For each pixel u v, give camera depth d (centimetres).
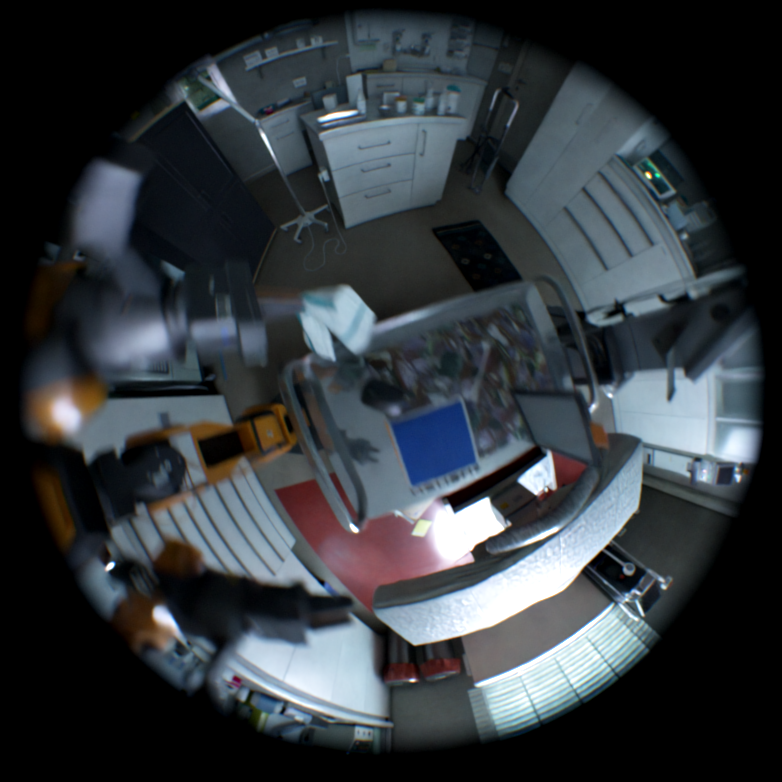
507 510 85.0
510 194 117.5
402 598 45.1
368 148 56.1
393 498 39.9
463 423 39.7
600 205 51.9
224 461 33.0
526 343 41.2
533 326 41.6
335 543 109.8
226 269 10.9
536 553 41.6
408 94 63.4
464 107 77.5
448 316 41.6
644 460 76.8
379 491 40.0
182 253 51.8
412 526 110.6
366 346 41.4
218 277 10.3
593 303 101.7
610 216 50.4
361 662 53.3
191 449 69.6
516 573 40.8
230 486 84.6
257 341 12.4
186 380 84.4
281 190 123.5
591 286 96.4
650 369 24.3
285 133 74.5
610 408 113.2
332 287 117.5
